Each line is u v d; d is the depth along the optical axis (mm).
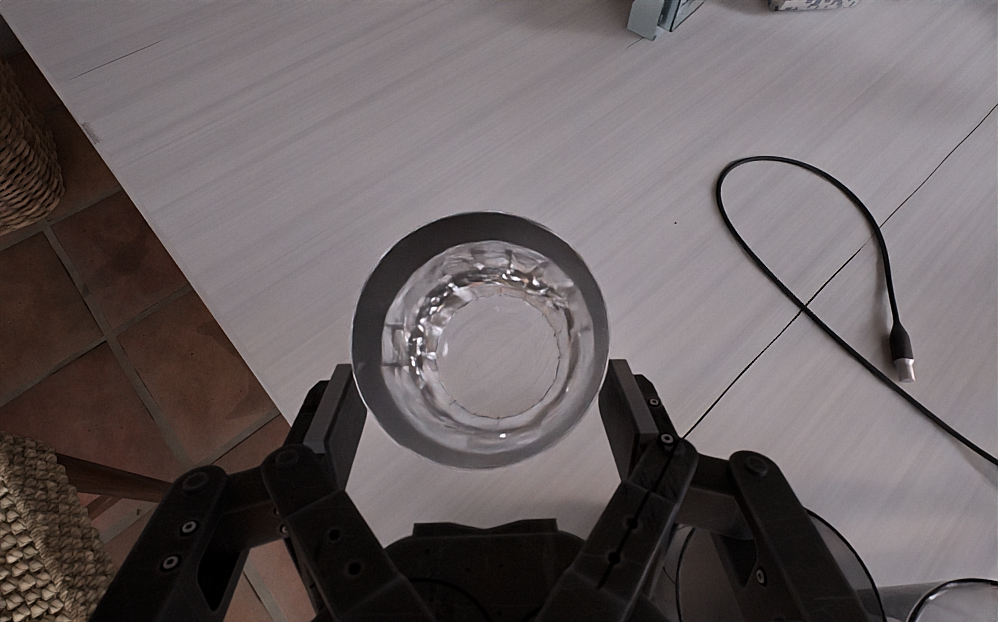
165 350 1141
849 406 326
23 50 1681
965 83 476
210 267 360
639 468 118
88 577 565
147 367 1122
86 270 1231
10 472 576
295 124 427
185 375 1116
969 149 436
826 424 320
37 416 1066
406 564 97
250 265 362
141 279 1224
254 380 1115
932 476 307
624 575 90
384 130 427
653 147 427
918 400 329
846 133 441
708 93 460
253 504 113
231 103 437
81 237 1275
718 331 348
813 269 374
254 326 340
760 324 352
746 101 456
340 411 136
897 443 316
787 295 362
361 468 300
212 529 106
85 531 614
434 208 390
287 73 456
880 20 518
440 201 394
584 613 81
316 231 377
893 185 415
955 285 371
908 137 441
